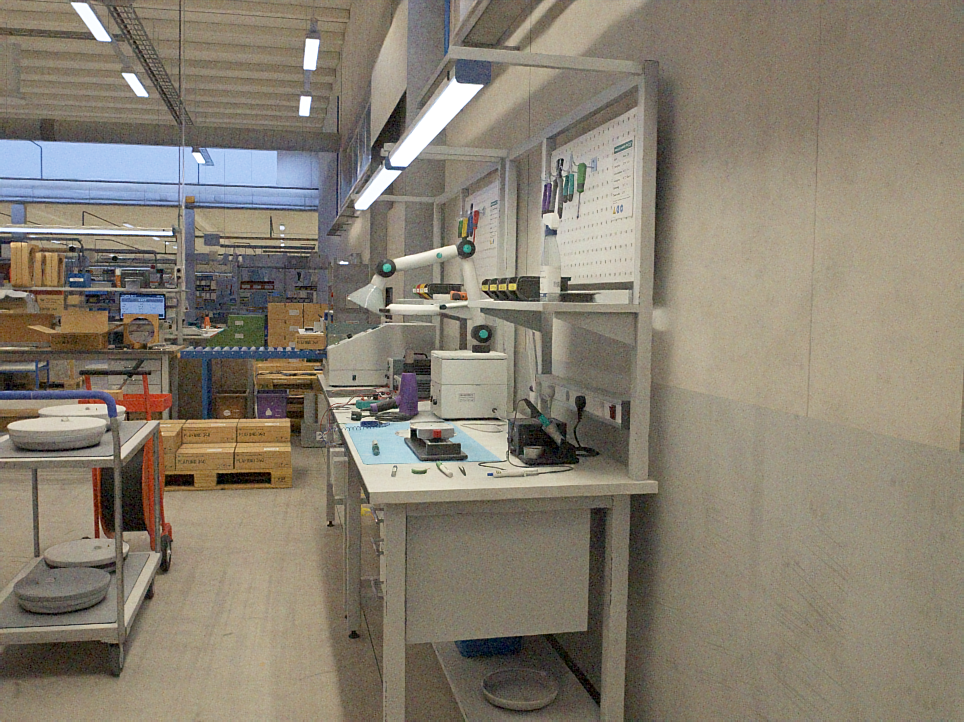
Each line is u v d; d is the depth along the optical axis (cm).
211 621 361.5
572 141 279.3
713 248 202.3
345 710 285.3
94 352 713.8
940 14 130.5
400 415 340.7
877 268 145.7
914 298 136.9
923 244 134.9
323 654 330.4
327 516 515.6
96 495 416.2
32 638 294.5
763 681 180.2
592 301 227.9
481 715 243.7
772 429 177.6
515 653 287.1
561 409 313.2
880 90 144.4
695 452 211.1
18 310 1200.7
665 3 226.9
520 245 367.4
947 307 129.9
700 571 208.3
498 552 229.3
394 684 219.3
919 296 135.8
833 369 157.7
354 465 248.8
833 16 156.8
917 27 135.4
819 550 161.5
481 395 333.1
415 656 330.3
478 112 446.2
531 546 231.3
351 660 325.5
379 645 340.3
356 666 320.2
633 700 247.8
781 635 173.8
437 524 225.1
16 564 430.2
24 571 358.2
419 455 248.4
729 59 194.3
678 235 220.4
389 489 211.4
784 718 172.3
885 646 143.0
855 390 151.5
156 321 766.0
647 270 222.5
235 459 610.0
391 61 605.5
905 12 138.1
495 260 380.8
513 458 255.5
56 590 310.4
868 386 148.1
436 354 339.0
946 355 130.1
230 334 1470.1
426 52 530.1
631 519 250.0
